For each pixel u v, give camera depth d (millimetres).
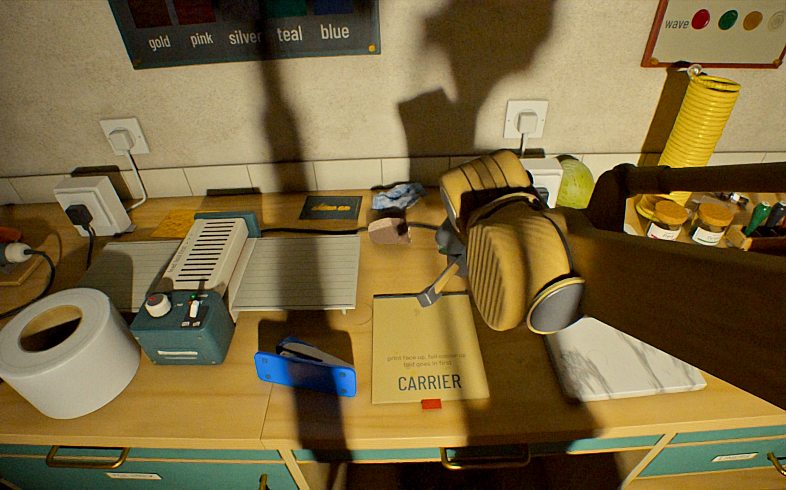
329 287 664
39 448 622
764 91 810
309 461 637
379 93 817
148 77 783
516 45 758
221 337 587
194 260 654
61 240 842
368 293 703
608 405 530
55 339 567
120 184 929
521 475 1174
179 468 662
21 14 699
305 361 544
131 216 901
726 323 165
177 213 902
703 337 178
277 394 560
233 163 911
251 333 643
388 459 636
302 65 778
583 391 531
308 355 575
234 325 656
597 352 577
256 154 898
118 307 639
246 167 910
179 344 557
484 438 513
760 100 823
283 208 904
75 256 799
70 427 523
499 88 812
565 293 267
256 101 821
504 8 717
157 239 833
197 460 639
